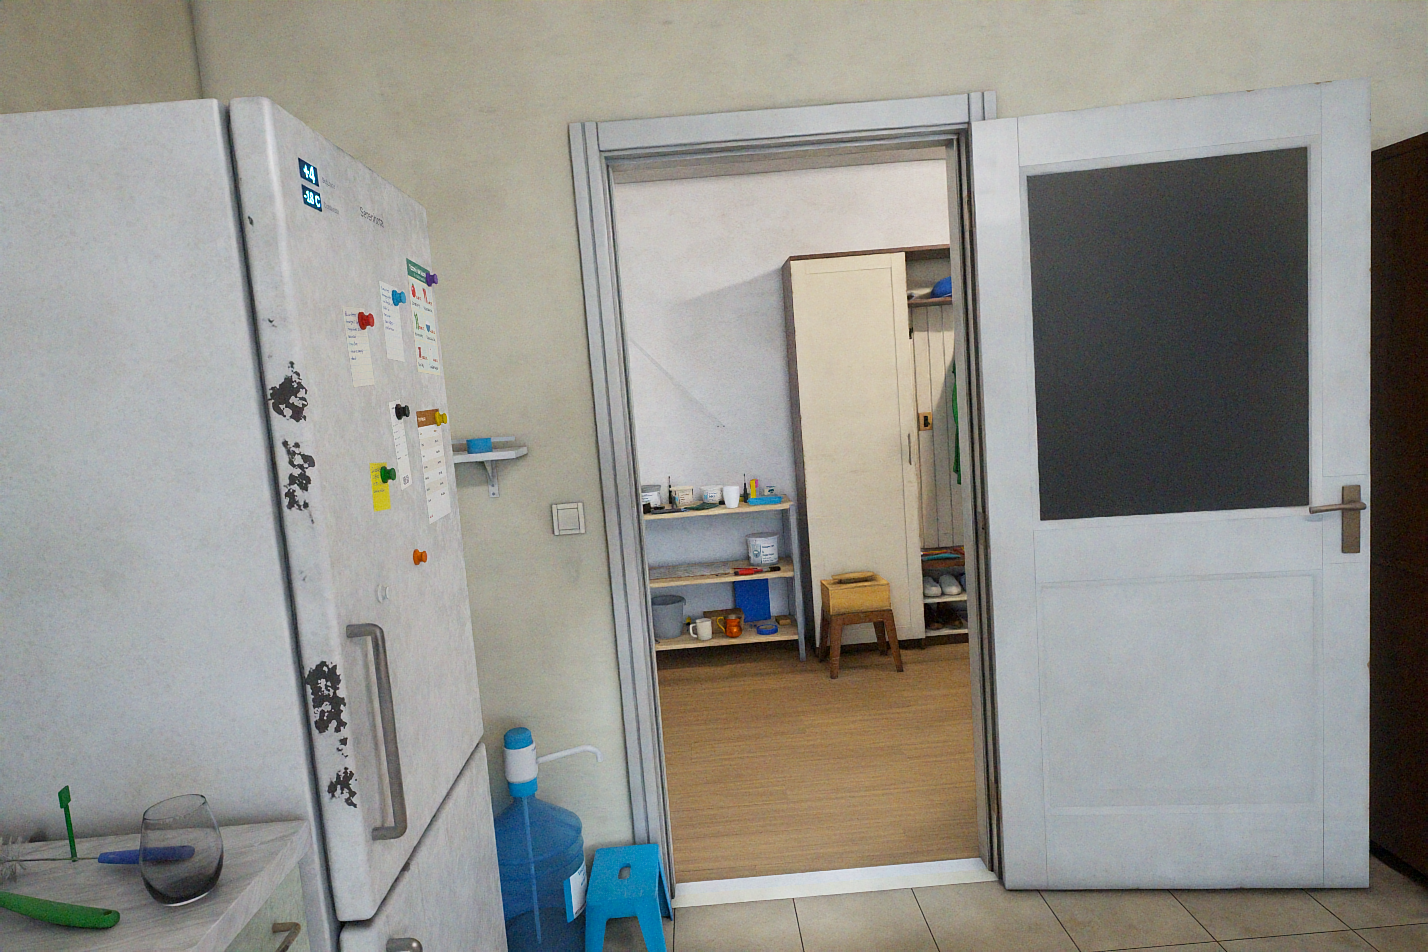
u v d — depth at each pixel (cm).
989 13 222.2
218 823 121.8
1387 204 218.8
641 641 236.3
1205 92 225.3
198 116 111.8
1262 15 223.5
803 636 451.9
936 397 482.1
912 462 445.5
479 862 178.9
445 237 225.6
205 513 117.2
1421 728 221.4
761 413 483.6
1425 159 206.7
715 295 476.3
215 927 95.4
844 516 448.6
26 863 112.6
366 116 222.1
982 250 222.2
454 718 169.8
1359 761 225.7
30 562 117.5
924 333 478.2
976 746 254.0
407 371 158.4
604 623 237.2
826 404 442.4
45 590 117.9
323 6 219.1
